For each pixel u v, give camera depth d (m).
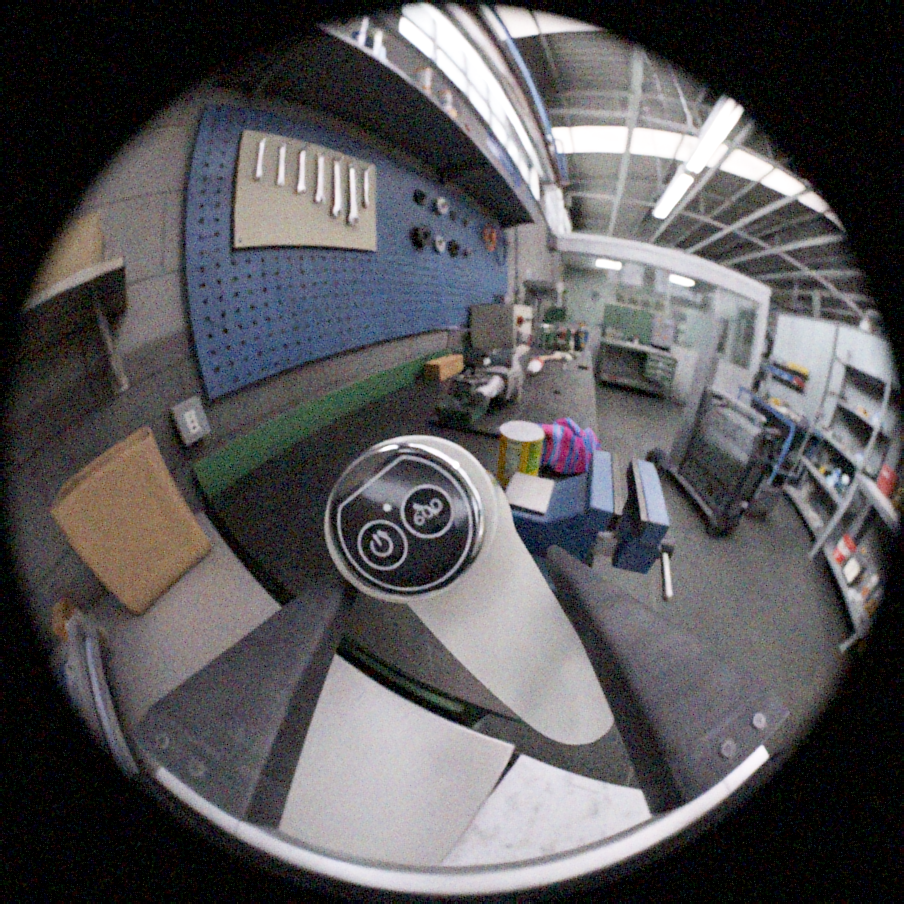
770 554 0.959
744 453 1.015
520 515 0.308
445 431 0.679
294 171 0.322
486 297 1.634
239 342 0.438
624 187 4.038
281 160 0.270
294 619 0.062
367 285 0.723
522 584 0.090
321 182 0.393
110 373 0.194
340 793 0.098
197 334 0.341
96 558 0.129
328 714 0.176
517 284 1.974
